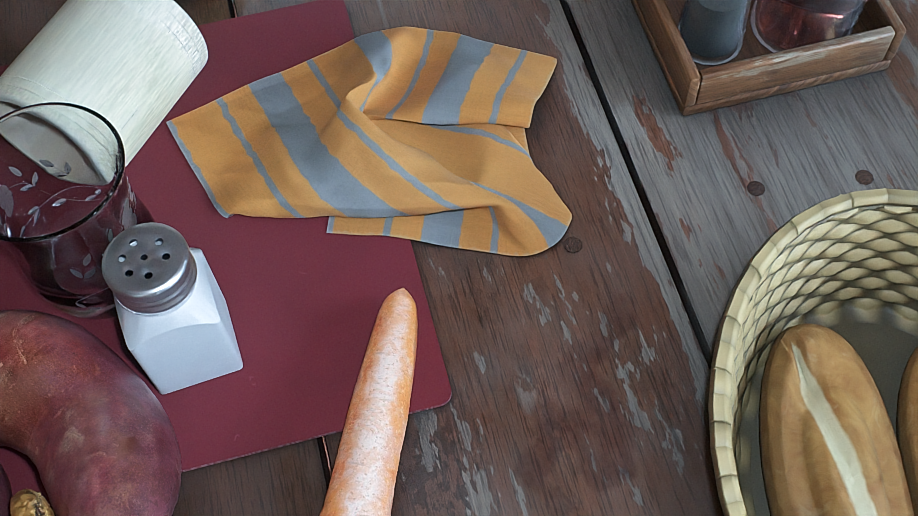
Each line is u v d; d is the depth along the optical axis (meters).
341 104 0.609
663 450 0.549
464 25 0.692
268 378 0.571
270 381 0.570
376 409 0.529
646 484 0.540
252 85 0.663
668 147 0.640
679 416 0.558
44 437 0.496
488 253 0.609
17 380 0.500
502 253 0.607
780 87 0.649
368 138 0.598
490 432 0.556
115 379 0.511
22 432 0.502
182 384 0.563
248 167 0.628
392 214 0.605
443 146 0.640
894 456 0.505
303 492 0.543
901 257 0.554
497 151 0.628
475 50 0.672
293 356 0.576
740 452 0.537
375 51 0.652
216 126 0.651
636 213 0.619
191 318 0.516
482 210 0.616
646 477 0.542
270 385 0.569
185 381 0.561
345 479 0.512
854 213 0.535
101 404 0.495
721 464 0.468
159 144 0.648
